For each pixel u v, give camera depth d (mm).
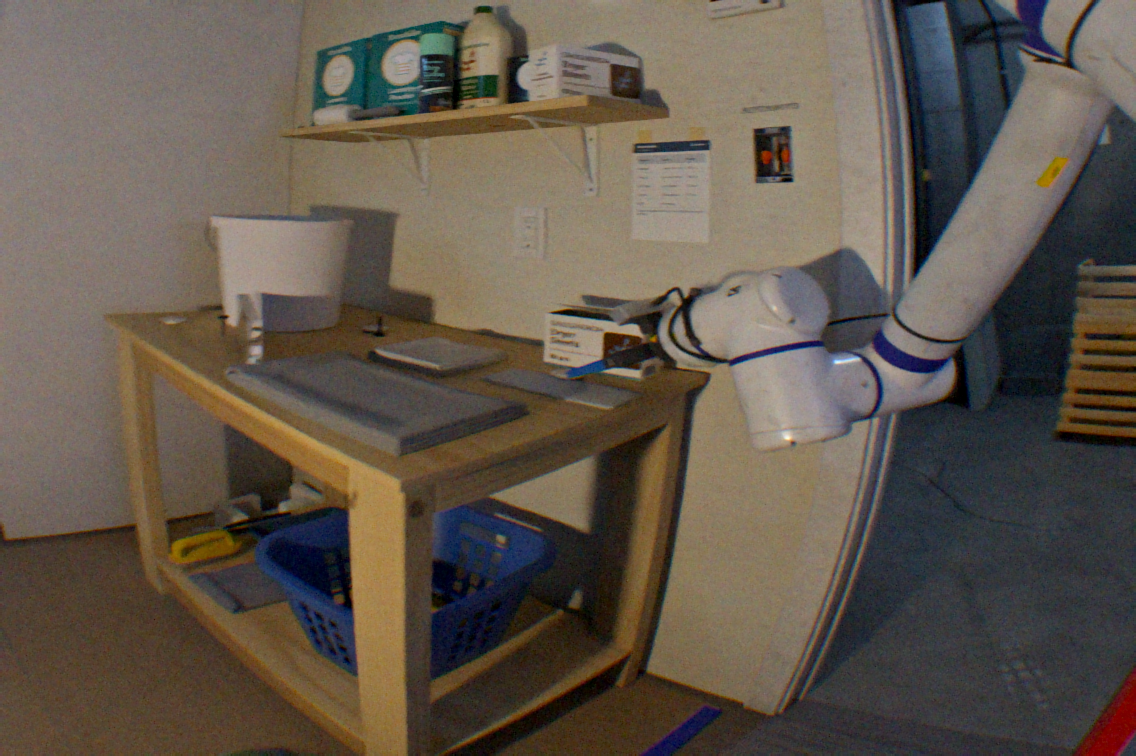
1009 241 469
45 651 666
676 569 795
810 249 811
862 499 655
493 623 735
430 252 1341
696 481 829
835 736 448
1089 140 420
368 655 515
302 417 677
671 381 831
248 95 1742
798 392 541
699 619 729
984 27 2771
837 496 667
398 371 851
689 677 684
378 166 1513
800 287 626
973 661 548
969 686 479
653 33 1055
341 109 1320
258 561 760
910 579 908
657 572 775
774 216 858
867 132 774
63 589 907
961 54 2550
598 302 1035
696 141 966
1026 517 1040
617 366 725
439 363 890
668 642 743
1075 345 1529
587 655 712
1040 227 459
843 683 594
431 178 1378
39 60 1396
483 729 515
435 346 1010
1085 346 1499
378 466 542
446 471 543
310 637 721
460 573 1024
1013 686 437
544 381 849
